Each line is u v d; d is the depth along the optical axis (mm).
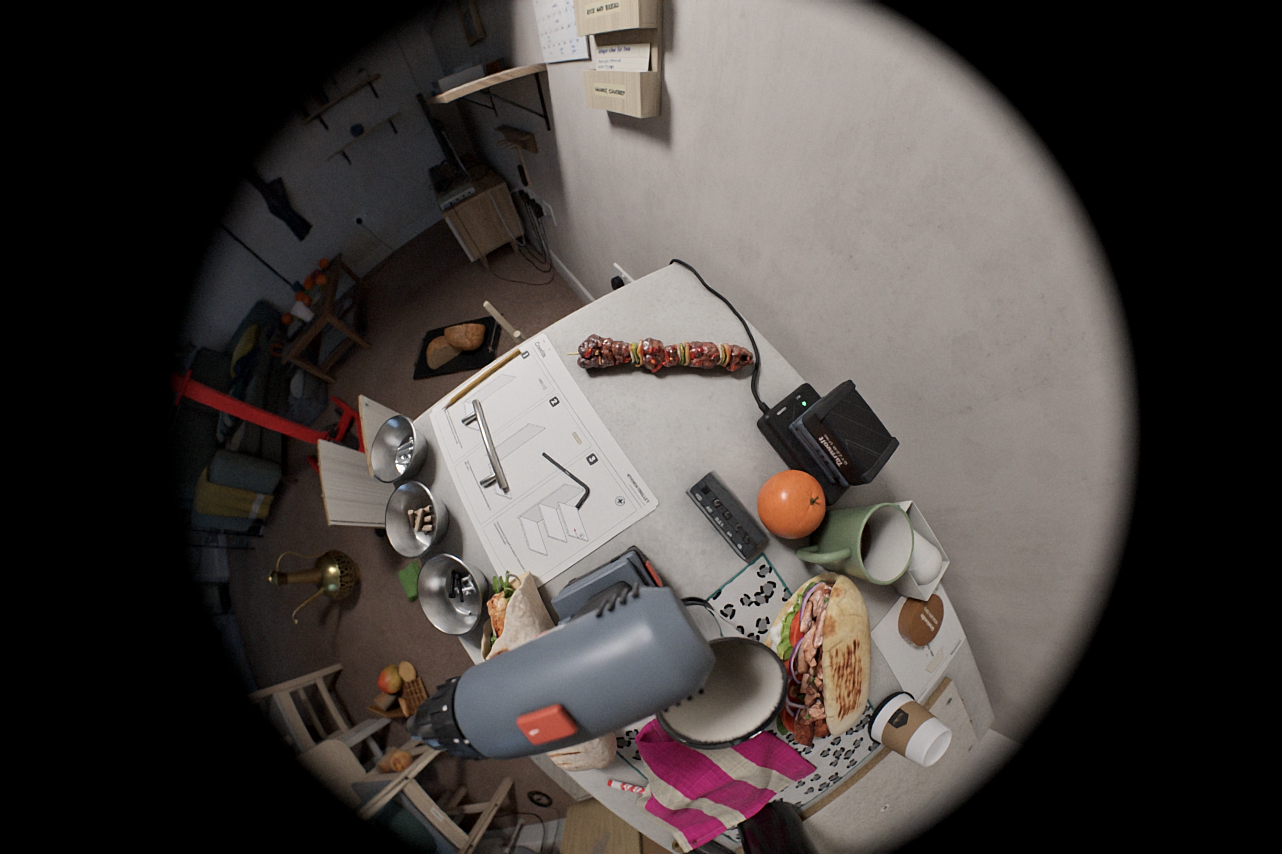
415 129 924
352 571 842
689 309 386
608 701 73
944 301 157
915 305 186
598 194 537
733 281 398
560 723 65
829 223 211
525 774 609
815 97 120
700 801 166
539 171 703
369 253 1436
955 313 153
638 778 192
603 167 443
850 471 228
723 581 277
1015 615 153
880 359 257
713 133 228
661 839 146
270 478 749
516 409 336
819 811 140
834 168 164
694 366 338
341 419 1012
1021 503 144
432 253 1511
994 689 176
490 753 62
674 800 157
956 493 228
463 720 67
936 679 206
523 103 445
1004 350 124
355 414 1020
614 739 195
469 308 1302
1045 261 62
